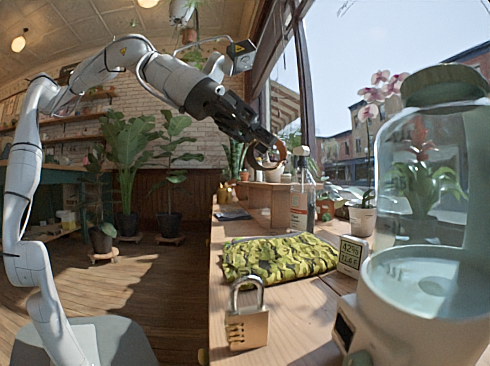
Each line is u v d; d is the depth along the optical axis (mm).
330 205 795
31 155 243
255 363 136
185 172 2543
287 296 265
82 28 1698
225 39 2748
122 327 425
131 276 1279
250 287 282
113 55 270
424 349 59
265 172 893
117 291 1028
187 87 290
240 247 407
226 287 294
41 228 1281
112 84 2481
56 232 1318
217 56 290
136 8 1728
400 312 83
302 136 1274
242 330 157
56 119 2099
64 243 1624
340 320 138
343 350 120
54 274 958
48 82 282
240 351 154
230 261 373
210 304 242
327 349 147
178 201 2701
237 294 273
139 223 2577
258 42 1985
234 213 963
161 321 830
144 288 1143
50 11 1019
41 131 2205
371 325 101
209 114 345
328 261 340
